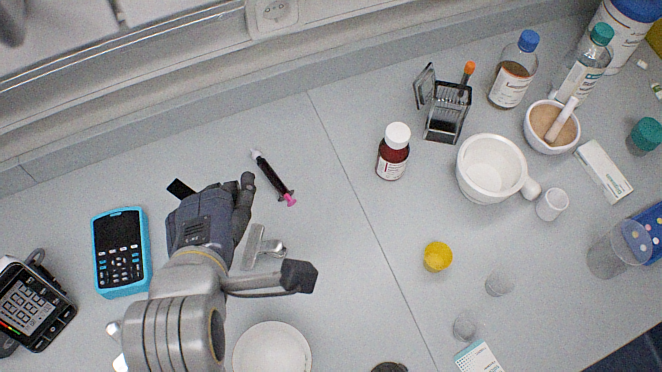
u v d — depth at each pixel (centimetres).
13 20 17.0
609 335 67.0
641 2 75.4
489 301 70.0
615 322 67.9
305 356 62.2
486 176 77.6
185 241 46.6
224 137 82.9
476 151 77.3
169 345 33.5
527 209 76.5
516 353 66.4
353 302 70.2
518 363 65.8
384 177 77.9
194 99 77.9
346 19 78.0
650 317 68.0
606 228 74.8
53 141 75.2
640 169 79.8
